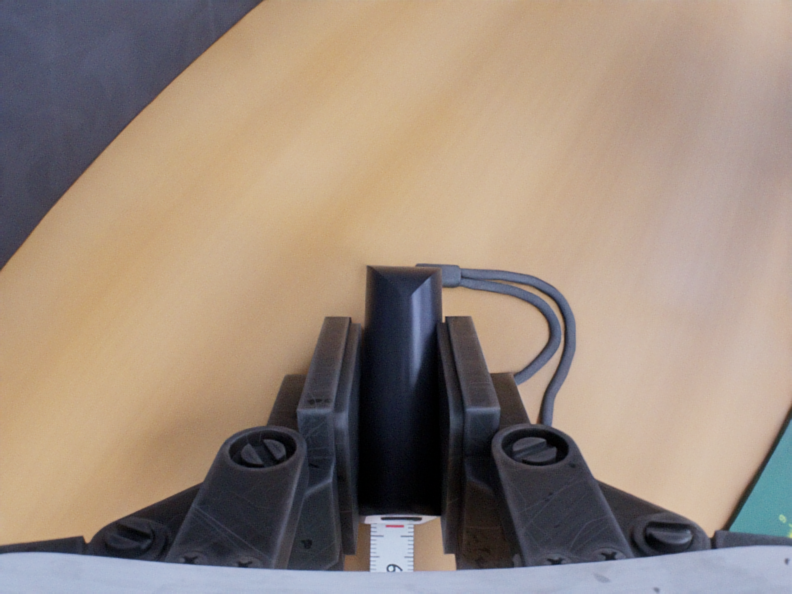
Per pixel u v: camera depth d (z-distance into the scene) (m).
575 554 0.059
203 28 0.187
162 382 0.151
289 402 0.102
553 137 0.190
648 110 0.200
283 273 0.165
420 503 0.102
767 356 0.165
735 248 0.179
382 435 0.107
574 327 0.163
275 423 0.095
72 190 0.172
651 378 0.160
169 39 0.175
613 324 0.166
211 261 0.165
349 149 0.183
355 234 0.171
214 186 0.175
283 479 0.072
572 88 0.200
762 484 0.146
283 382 0.109
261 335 0.158
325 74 0.195
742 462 0.152
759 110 0.207
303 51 0.199
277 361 0.155
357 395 0.108
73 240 0.165
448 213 0.176
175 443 0.145
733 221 0.183
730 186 0.189
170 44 0.177
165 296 0.160
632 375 0.160
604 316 0.166
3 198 0.146
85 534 0.134
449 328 0.112
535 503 0.068
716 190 0.188
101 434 0.144
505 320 0.164
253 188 0.175
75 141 0.162
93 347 0.153
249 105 0.188
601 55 0.209
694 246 0.178
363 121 0.188
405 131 0.187
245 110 0.187
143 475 0.141
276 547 0.061
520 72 0.201
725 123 0.201
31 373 0.149
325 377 0.093
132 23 0.156
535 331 0.163
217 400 0.150
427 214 0.175
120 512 0.137
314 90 0.192
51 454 0.141
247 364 0.155
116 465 0.141
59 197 0.169
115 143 0.180
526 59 0.204
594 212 0.180
